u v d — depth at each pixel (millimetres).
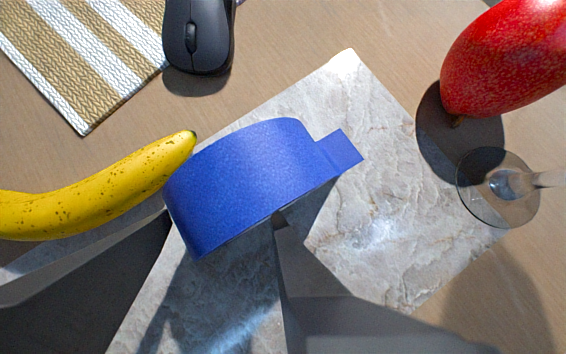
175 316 143
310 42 187
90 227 137
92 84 175
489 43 123
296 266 58
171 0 152
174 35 154
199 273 148
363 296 144
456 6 193
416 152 165
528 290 145
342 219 155
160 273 149
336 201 158
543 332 140
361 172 162
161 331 141
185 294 146
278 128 83
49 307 55
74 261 64
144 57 180
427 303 144
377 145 166
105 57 181
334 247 151
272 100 175
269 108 173
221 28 157
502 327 141
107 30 186
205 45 156
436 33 187
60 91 174
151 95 178
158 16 189
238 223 69
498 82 126
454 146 166
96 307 67
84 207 126
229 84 179
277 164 75
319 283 51
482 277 147
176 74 181
